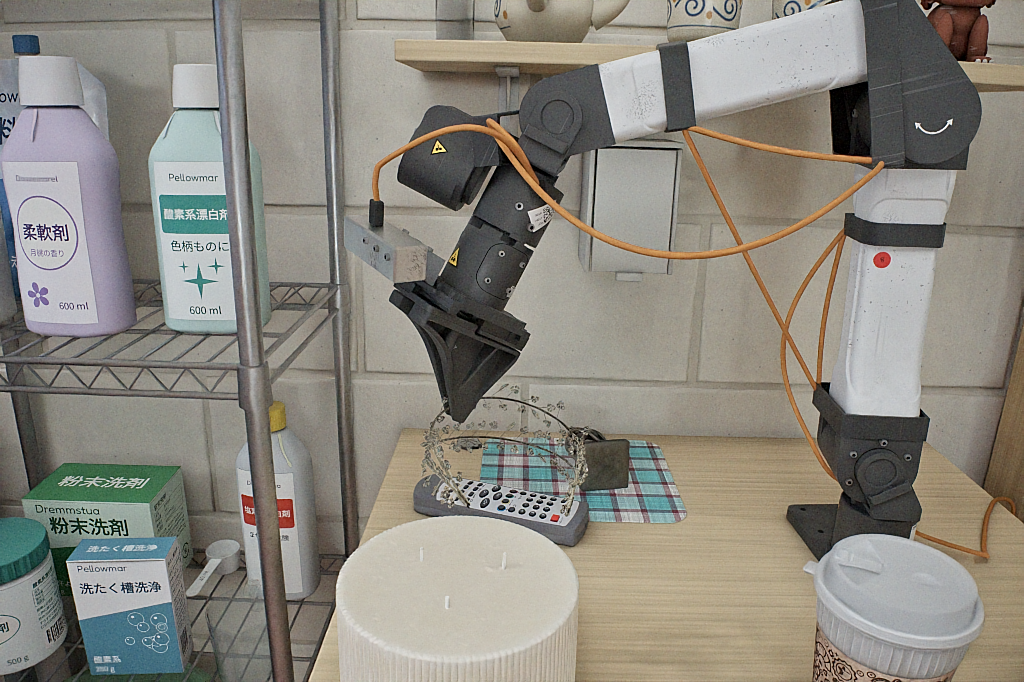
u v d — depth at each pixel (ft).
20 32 2.560
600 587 1.977
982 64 2.023
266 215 2.748
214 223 1.998
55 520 2.658
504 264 1.832
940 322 2.828
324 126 2.566
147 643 2.358
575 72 1.681
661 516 2.331
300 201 2.727
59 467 2.877
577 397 2.944
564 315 2.844
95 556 2.264
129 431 3.020
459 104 2.616
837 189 2.683
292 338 2.887
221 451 3.040
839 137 1.872
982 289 2.785
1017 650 1.732
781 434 2.978
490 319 1.834
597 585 1.985
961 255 2.748
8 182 1.920
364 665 1.312
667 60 1.660
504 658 1.254
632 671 1.672
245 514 2.701
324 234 2.763
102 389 1.893
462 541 1.593
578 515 2.196
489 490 2.332
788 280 2.789
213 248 2.017
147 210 2.759
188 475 3.076
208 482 3.085
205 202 1.978
